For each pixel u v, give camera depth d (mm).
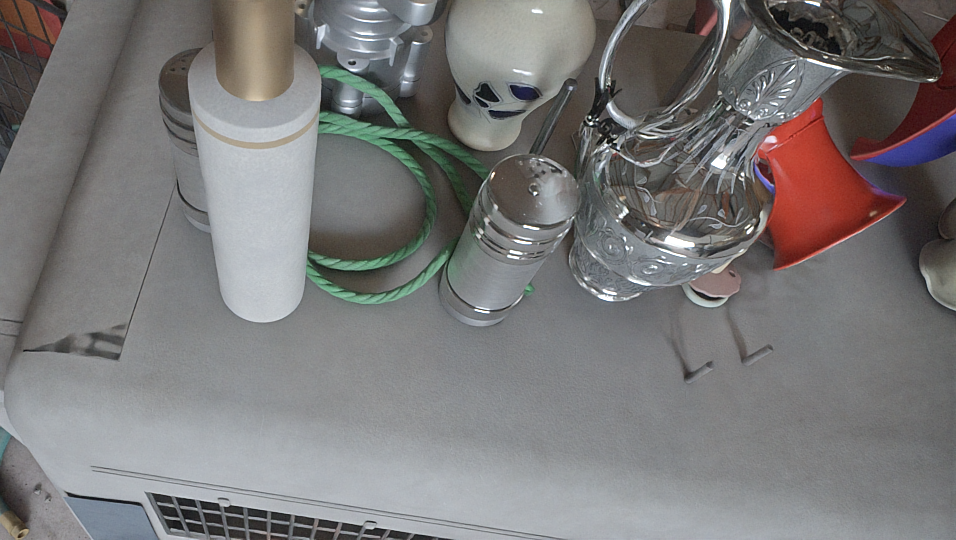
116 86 432
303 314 367
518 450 346
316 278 369
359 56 381
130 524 488
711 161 287
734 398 364
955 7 1516
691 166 291
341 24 373
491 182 292
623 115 311
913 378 377
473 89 368
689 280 334
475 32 344
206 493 401
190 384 347
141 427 345
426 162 416
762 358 375
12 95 1232
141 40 446
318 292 373
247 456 348
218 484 382
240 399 346
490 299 343
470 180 412
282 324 364
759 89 251
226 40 210
